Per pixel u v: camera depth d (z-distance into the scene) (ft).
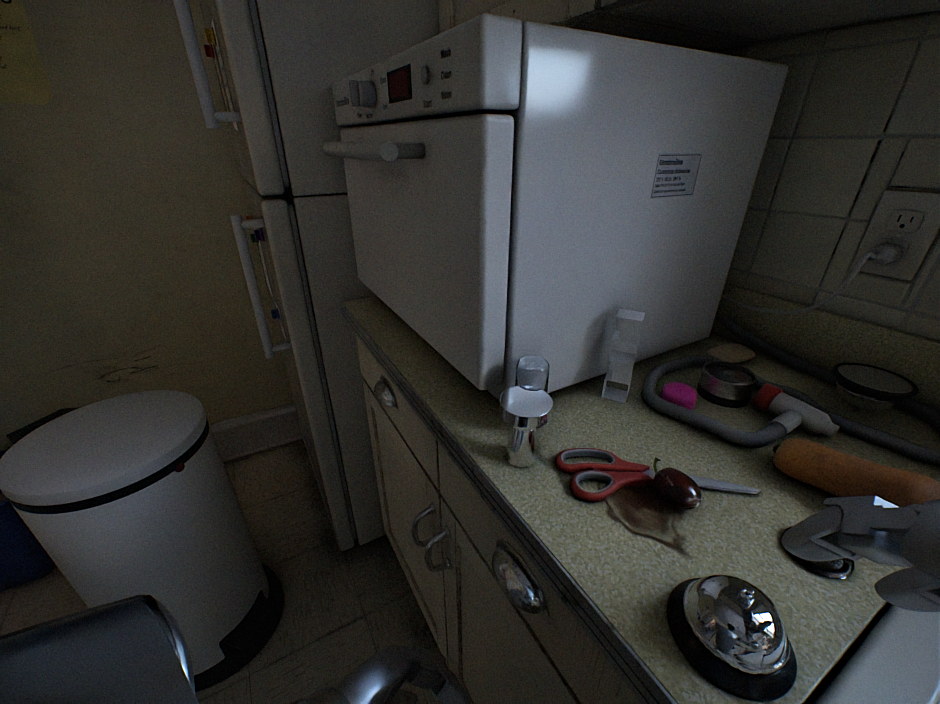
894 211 1.811
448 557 2.425
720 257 2.177
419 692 3.336
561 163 1.434
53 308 4.230
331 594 4.068
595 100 1.400
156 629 0.450
